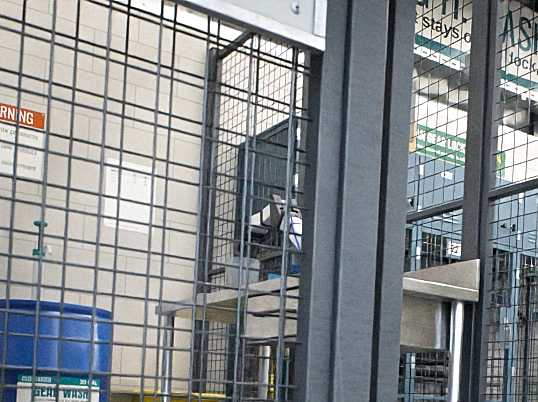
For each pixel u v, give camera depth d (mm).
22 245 3489
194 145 3954
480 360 2314
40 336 780
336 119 897
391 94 1009
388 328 1011
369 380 917
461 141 4994
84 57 3634
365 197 910
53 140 3559
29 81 3496
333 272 897
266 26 823
